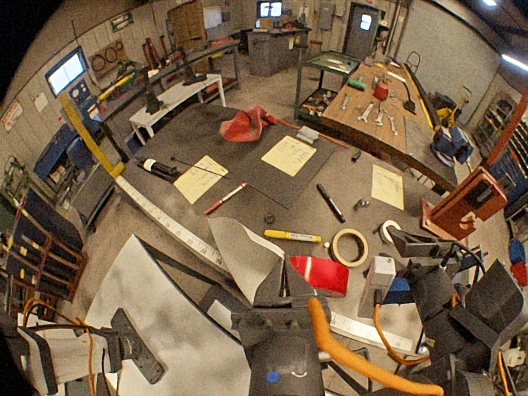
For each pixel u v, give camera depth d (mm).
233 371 262
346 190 520
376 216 484
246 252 296
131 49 1736
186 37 2376
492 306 63
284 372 88
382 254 276
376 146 665
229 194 482
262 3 3094
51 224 634
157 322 287
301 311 119
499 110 1830
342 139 1655
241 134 616
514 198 1524
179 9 1646
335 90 2744
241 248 299
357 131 658
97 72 1316
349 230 438
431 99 3045
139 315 285
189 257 1257
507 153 1565
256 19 3643
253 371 98
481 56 1258
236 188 503
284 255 204
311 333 119
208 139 606
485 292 76
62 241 808
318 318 54
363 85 840
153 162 507
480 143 2778
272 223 458
